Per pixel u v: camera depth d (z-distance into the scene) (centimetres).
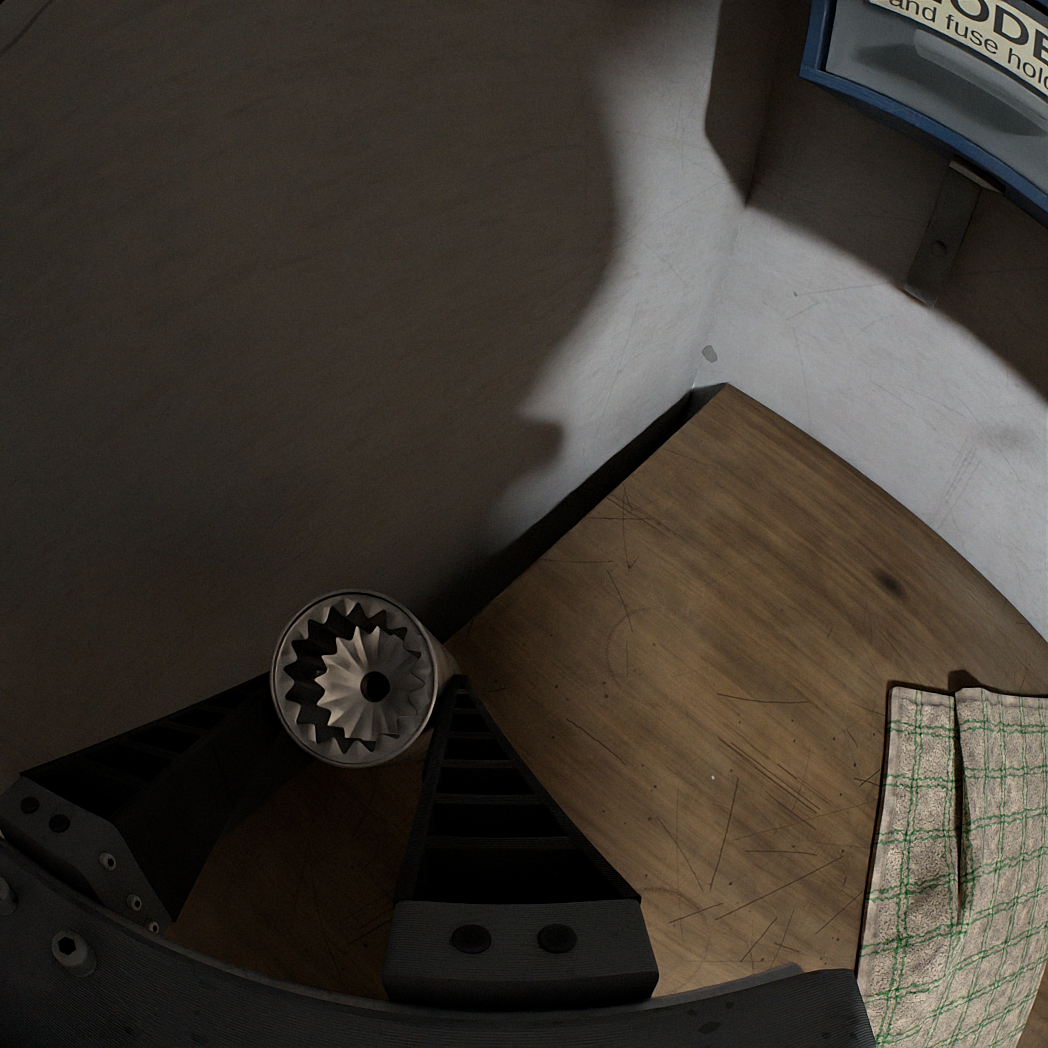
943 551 29.8
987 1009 8.1
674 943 16.4
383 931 16.3
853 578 28.1
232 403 11.6
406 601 25.9
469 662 24.4
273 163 8.1
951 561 29.3
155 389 9.4
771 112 21.3
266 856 17.6
